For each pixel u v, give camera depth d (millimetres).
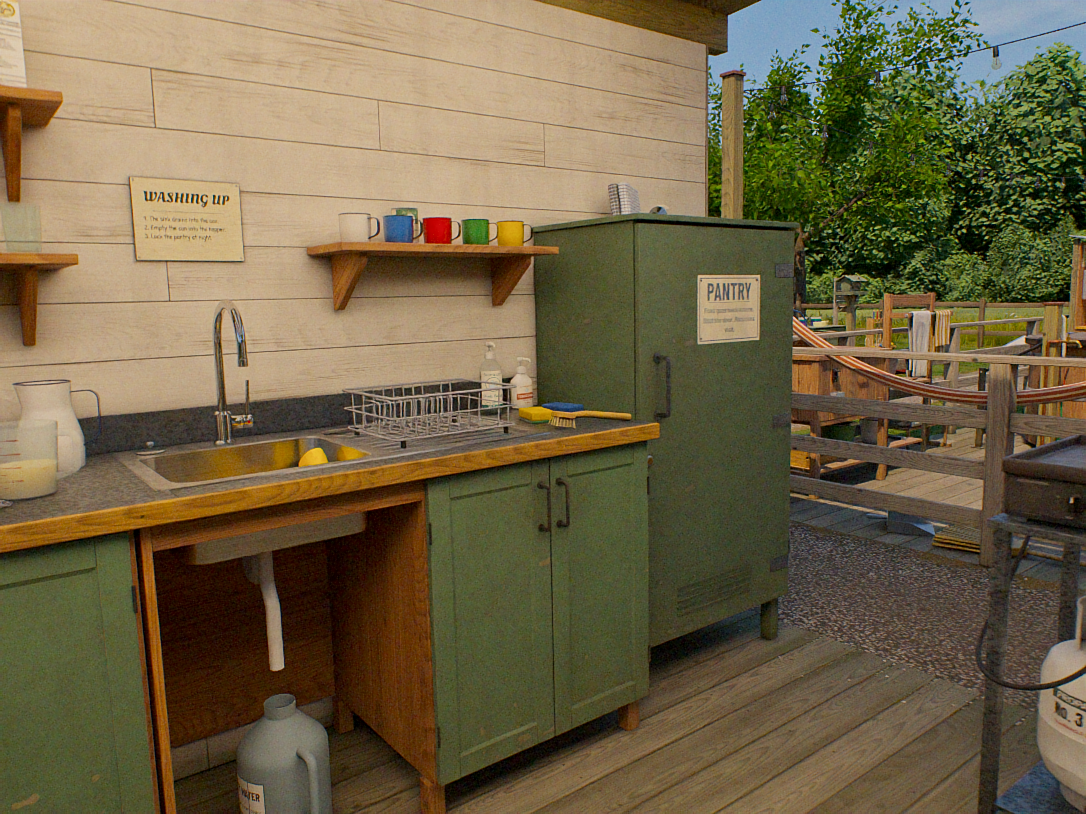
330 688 2362
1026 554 3717
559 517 2043
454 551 1863
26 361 1836
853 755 2173
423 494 1817
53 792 1399
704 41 3104
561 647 2088
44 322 1851
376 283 2347
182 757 2131
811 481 4343
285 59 2129
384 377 2390
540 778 2102
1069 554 2033
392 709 2060
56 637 1380
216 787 2094
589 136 2782
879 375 4099
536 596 2020
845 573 3583
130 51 1907
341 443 1987
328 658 2349
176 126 1983
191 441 2057
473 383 2564
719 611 2659
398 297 2395
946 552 3831
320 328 2256
